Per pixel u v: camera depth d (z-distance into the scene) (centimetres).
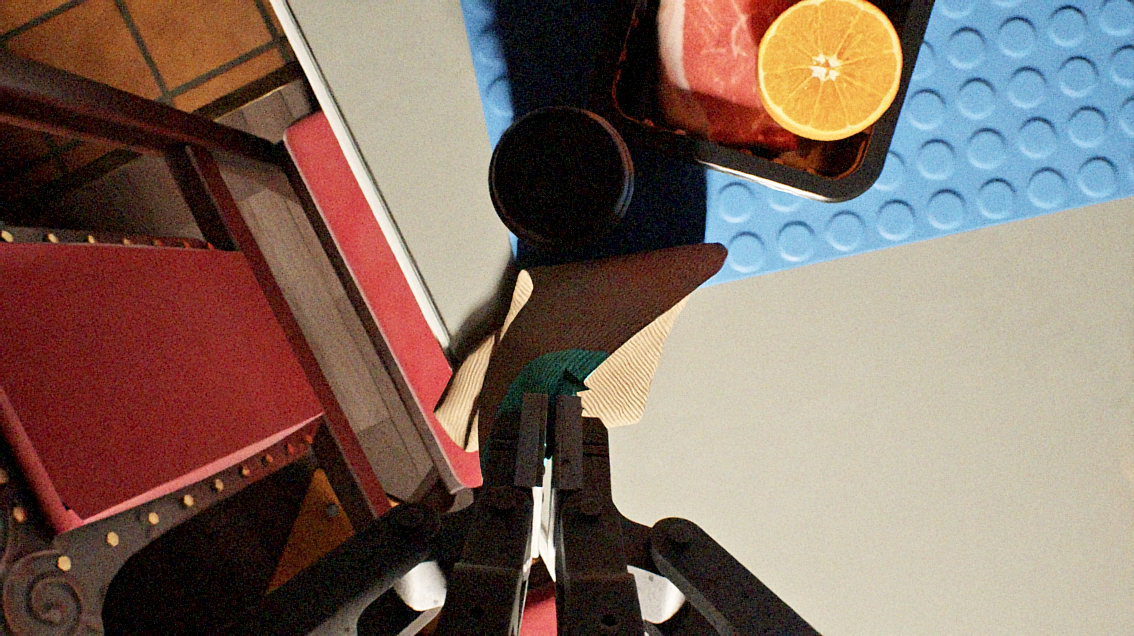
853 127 36.8
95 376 38.3
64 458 34.6
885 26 36.7
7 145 119.1
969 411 43.7
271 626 12.5
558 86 42.7
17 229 40.5
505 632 12.1
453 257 43.9
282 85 118.0
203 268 52.6
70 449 35.1
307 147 71.3
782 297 43.7
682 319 43.8
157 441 40.4
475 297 44.0
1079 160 42.4
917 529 43.9
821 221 42.7
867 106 36.8
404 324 71.5
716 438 43.9
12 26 118.6
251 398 50.4
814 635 13.1
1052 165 42.4
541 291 37.6
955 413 43.7
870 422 43.8
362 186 44.6
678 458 44.0
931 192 42.5
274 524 119.7
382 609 15.2
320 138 71.2
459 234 43.9
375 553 14.0
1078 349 43.5
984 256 43.5
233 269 56.2
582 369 21.0
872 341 43.7
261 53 118.2
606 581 13.2
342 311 118.8
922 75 42.4
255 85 118.0
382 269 71.4
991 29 42.3
